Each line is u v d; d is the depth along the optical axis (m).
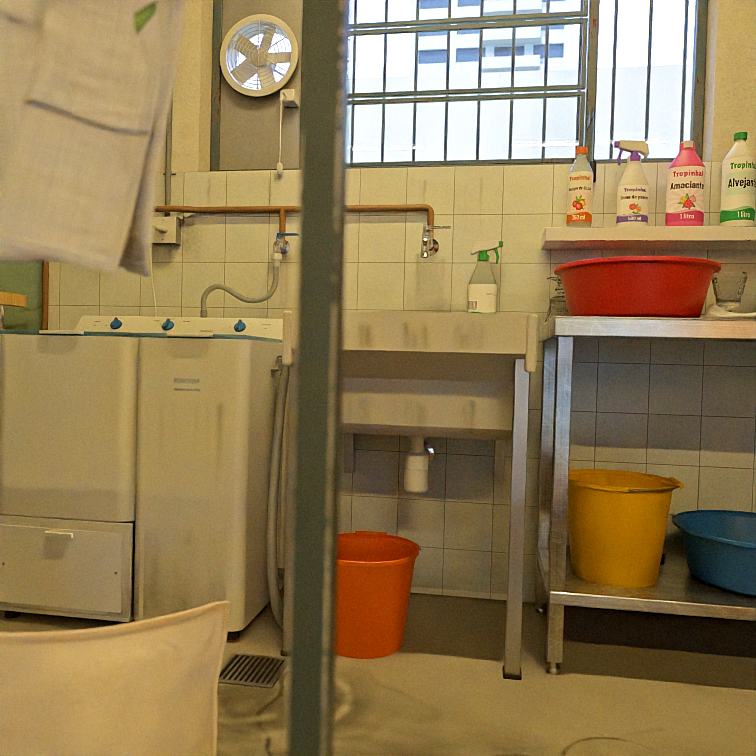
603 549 1.631
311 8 0.400
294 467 0.408
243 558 1.716
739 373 1.960
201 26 2.208
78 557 1.769
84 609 1.770
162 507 1.731
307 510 0.407
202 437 1.710
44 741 0.791
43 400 1.780
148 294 2.256
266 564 1.889
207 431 1.707
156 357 1.726
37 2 0.607
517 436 1.547
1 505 1.809
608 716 1.404
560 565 1.578
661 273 1.539
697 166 1.864
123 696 0.825
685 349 1.983
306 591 0.408
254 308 2.197
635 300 1.564
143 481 1.738
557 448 1.574
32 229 0.557
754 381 1.954
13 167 0.557
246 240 2.196
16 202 0.555
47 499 1.784
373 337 1.567
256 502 1.790
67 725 0.797
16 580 1.800
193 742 0.871
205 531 1.713
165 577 1.734
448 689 1.502
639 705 1.454
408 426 1.736
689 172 1.865
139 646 0.851
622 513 1.603
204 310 2.122
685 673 1.614
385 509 2.139
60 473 1.777
